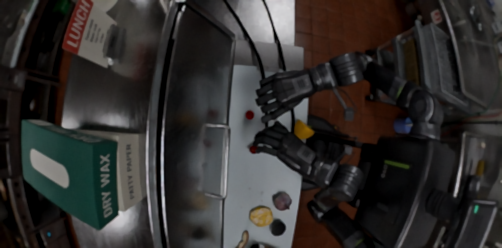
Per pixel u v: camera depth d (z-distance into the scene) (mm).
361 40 1650
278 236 645
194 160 490
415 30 930
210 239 562
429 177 319
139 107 333
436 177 320
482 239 104
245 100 635
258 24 676
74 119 320
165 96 387
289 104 460
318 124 1365
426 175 319
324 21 1624
